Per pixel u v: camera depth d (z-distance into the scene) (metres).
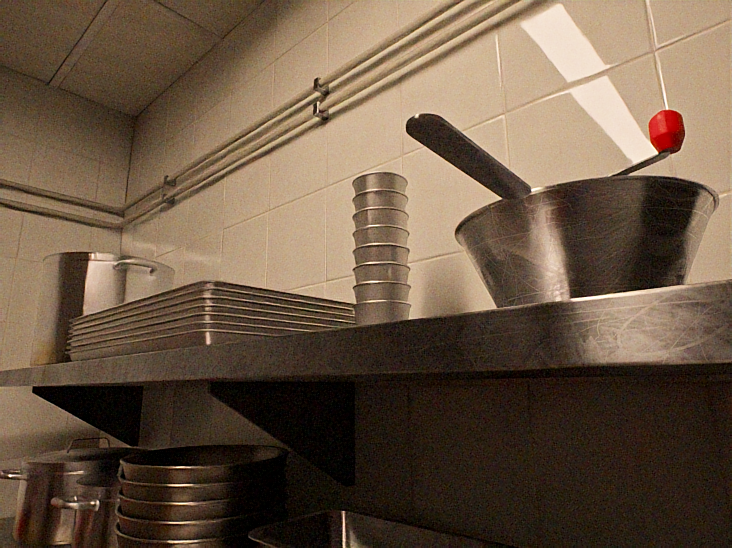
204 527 0.666
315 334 0.427
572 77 0.666
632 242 0.359
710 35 0.558
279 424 0.719
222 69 1.409
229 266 1.207
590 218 0.360
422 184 0.819
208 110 1.430
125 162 1.807
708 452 0.499
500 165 0.328
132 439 1.378
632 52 0.616
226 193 1.275
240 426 1.067
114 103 1.756
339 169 0.975
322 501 0.862
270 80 1.214
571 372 0.365
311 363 0.425
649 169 0.580
